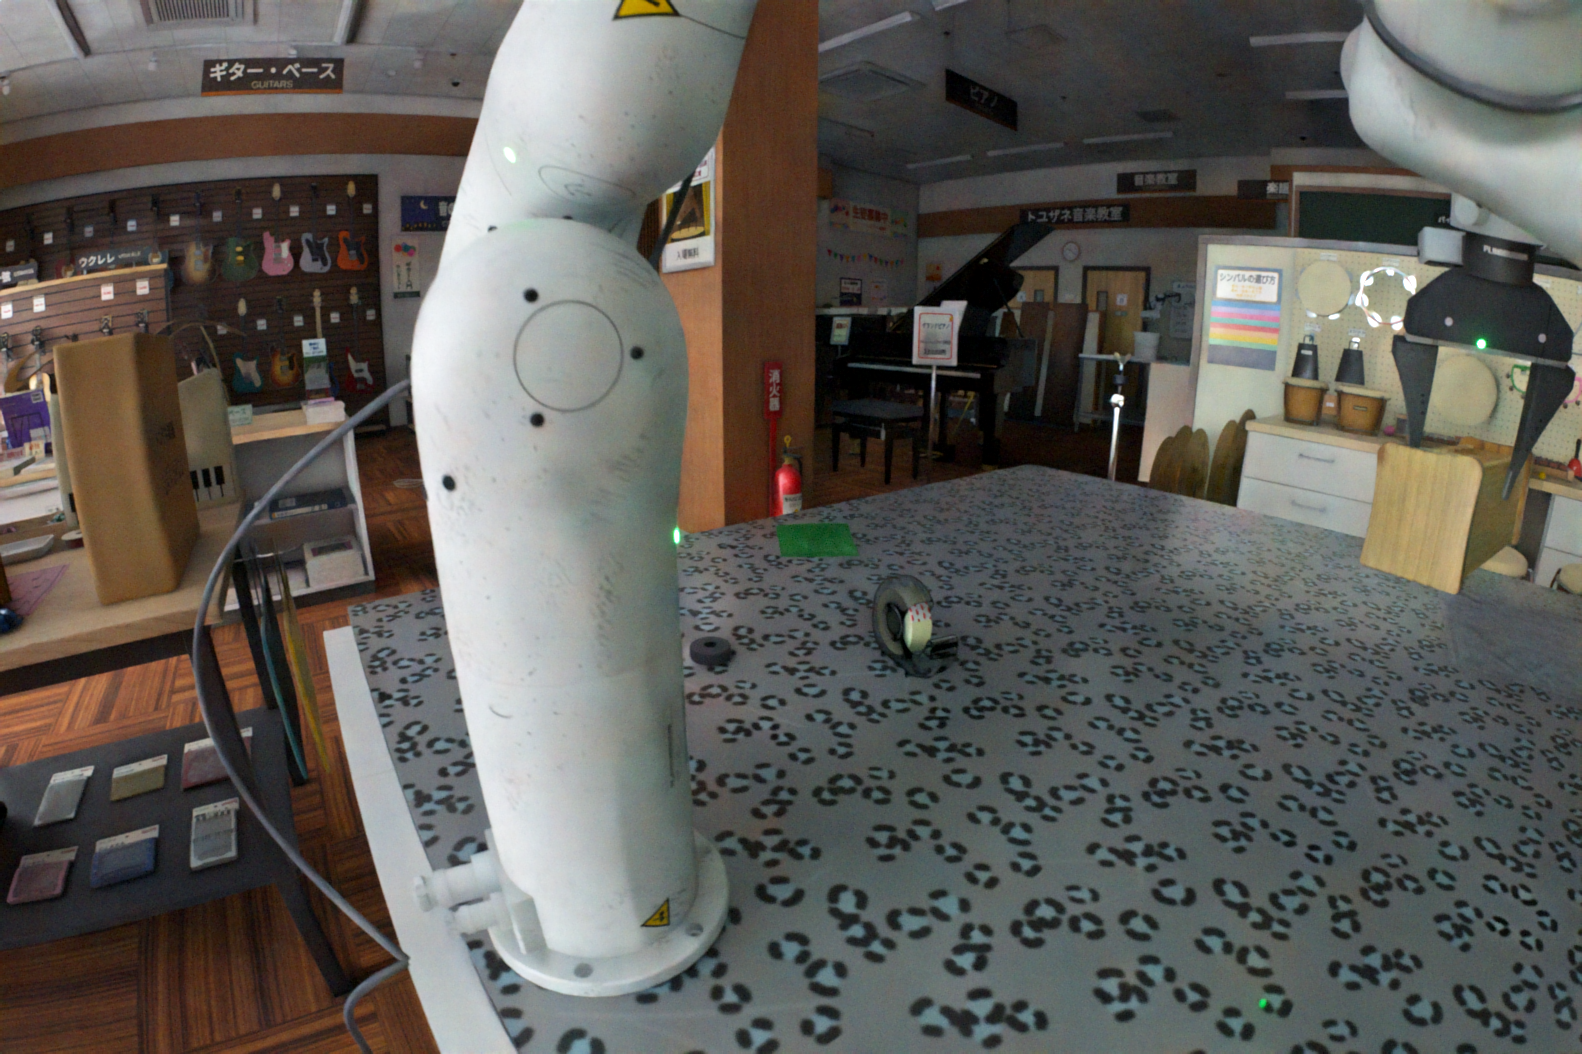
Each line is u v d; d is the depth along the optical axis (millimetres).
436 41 4730
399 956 250
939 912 313
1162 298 6321
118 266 4533
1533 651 513
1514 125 96
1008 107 4558
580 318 194
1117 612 676
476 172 281
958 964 281
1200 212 7912
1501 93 89
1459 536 307
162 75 3819
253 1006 787
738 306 2678
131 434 616
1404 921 254
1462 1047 170
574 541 218
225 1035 715
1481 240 288
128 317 3159
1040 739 461
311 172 5728
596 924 265
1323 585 737
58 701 1486
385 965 940
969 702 513
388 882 313
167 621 623
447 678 529
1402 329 1941
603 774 246
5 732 1260
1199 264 2532
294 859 259
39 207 3873
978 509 1071
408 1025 835
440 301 188
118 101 3928
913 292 11967
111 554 622
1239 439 2265
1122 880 324
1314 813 353
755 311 2736
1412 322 346
